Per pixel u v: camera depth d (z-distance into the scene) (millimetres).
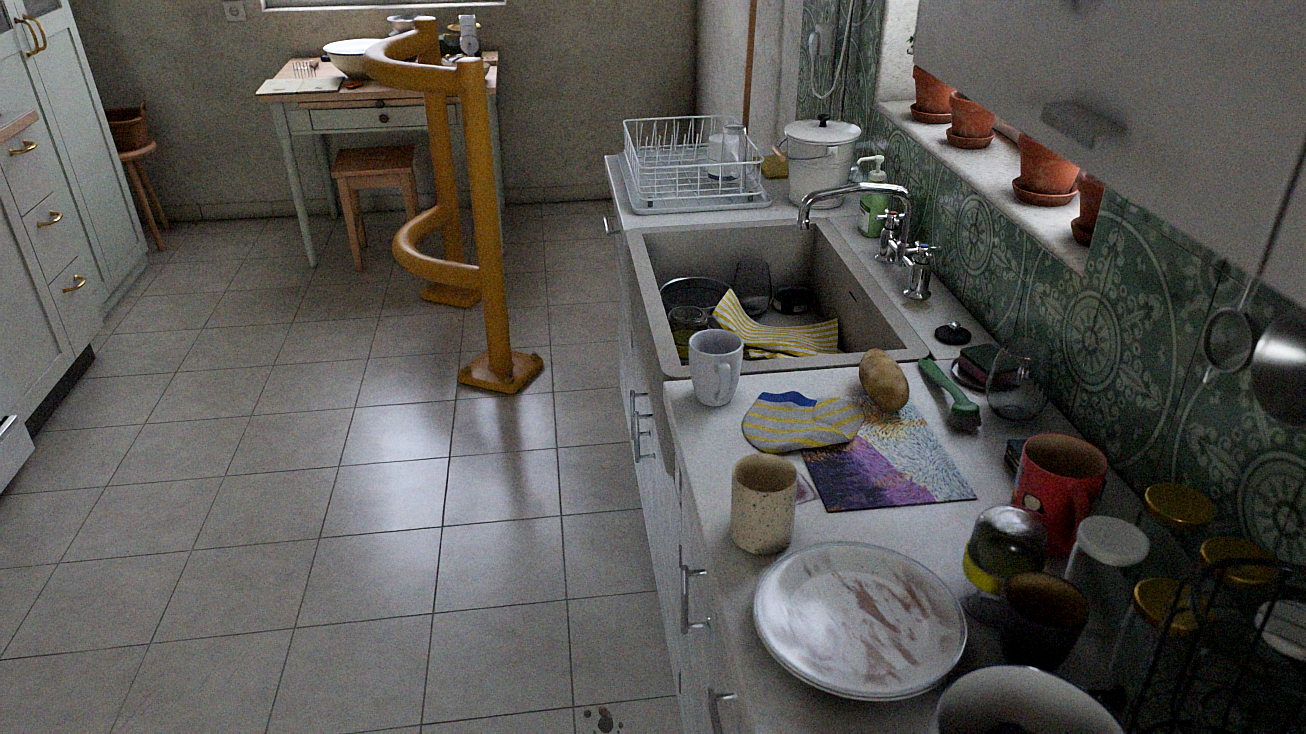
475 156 2874
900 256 1835
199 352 3466
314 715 2070
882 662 1009
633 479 2780
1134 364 1260
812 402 1460
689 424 1426
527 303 3785
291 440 2973
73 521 2648
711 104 4181
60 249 3121
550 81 4464
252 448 2939
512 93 4469
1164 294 1189
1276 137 571
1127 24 703
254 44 4220
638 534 2569
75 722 2067
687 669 1672
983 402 1471
